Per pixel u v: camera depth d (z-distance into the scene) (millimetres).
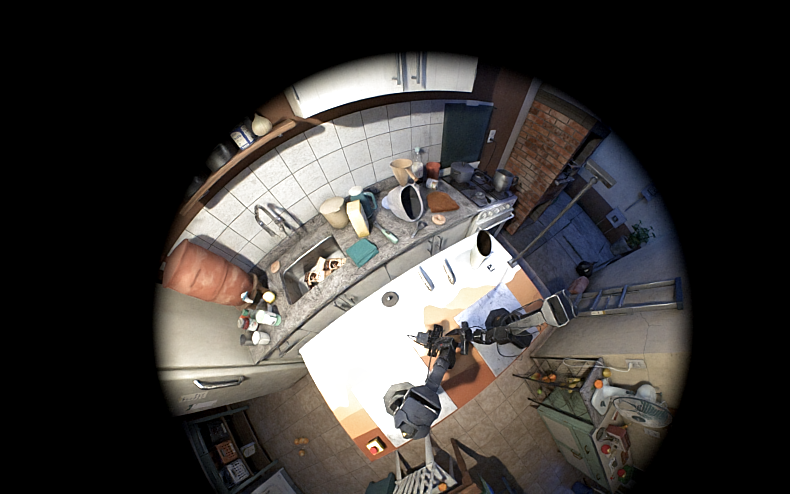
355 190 624
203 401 393
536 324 438
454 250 893
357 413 704
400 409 325
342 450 1307
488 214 980
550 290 1731
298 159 411
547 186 1013
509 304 825
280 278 748
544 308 403
